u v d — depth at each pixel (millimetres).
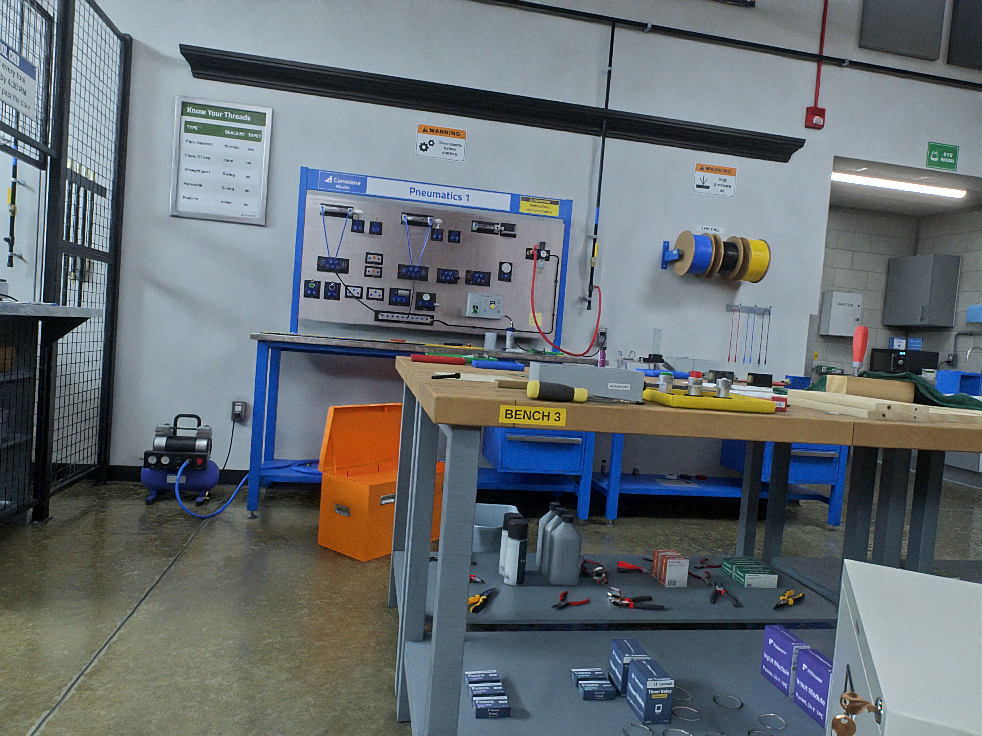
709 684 1578
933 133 4596
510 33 4006
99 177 3631
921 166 4594
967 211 6724
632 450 4315
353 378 3952
